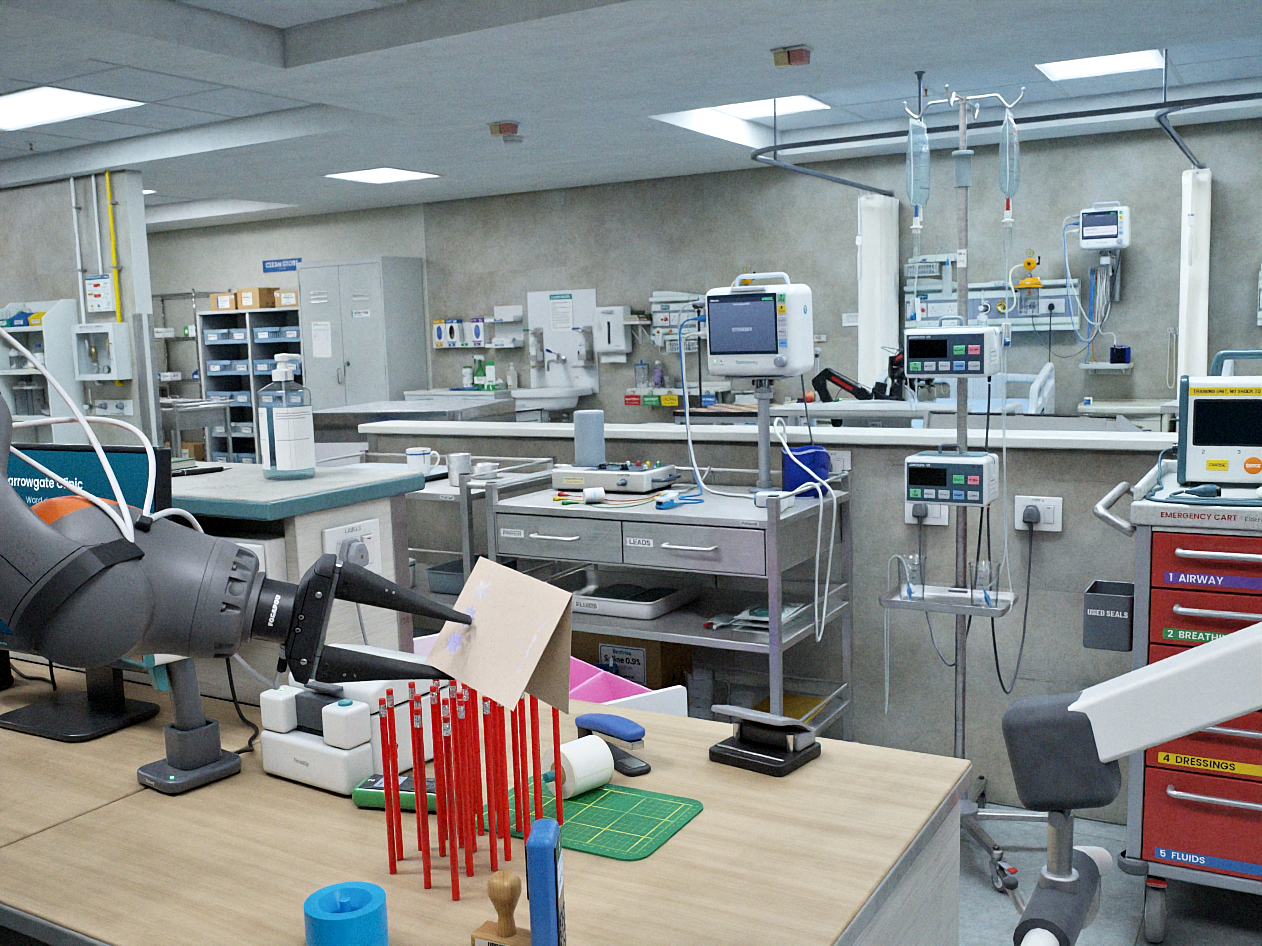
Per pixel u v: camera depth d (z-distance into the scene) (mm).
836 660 3343
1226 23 4463
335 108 6215
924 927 1369
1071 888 1030
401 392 9687
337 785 1437
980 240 7544
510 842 1255
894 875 1221
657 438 3509
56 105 6025
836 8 4121
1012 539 3050
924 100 6713
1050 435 2981
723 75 5175
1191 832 2350
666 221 8655
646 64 4913
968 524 3103
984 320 7534
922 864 1349
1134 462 2877
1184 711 951
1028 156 7330
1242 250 6802
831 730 3379
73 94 5780
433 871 1235
